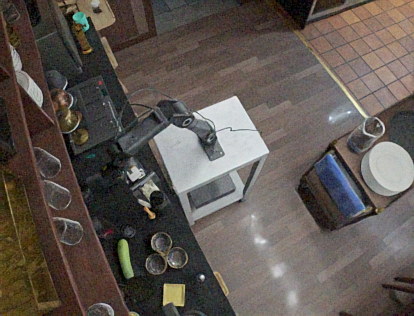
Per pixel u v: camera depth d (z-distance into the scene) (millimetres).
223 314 1108
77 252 817
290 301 1927
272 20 2919
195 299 1131
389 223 2123
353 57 2746
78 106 1438
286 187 2242
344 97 2559
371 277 1973
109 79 1534
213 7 2990
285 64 2693
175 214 1263
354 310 1890
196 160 1313
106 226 1108
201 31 2850
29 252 540
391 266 1999
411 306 1518
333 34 2861
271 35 2835
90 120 1406
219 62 2695
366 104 2535
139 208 1273
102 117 1413
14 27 1171
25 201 580
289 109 2504
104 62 1581
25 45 1127
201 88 2583
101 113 1431
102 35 2500
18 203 578
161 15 2947
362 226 2119
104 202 1282
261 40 2806
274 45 2783
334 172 1483
